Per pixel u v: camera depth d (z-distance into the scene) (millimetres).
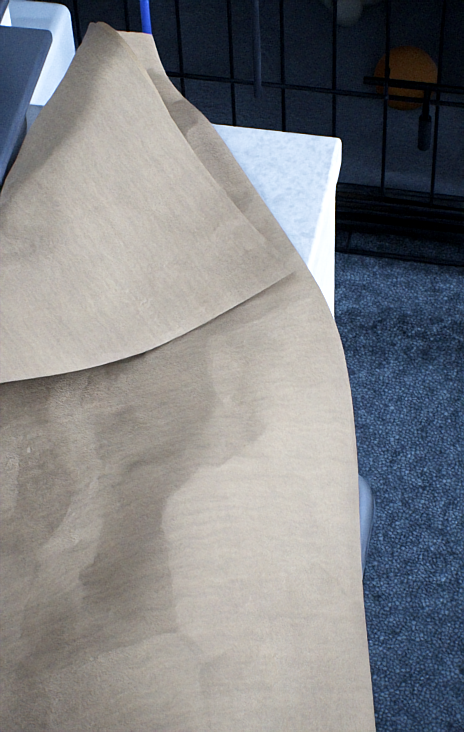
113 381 633
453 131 1591
